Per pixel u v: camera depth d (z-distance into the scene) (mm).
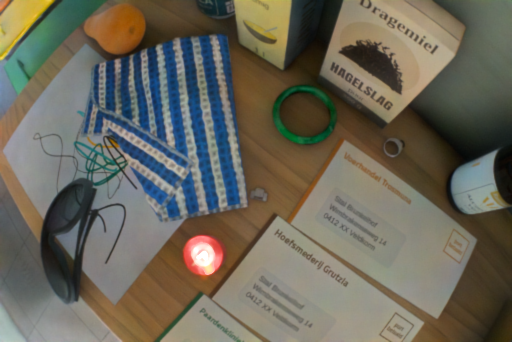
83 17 565
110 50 315
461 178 275
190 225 303
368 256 293
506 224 297
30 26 596
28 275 1037
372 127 324
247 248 296
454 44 169
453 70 239
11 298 1006
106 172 315
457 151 328
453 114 287
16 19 590
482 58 198
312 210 303
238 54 345
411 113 328
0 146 325
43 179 314
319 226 300
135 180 313
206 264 268
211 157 302
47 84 344
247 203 303
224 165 300
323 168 313
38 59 544
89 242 298
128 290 288
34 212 305
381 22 194
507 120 222
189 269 293
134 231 301
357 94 301
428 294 282
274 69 340
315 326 278
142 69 321
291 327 278
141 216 304
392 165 315
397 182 309
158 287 289
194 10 362
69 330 991
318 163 316
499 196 215
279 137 322
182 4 366
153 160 300
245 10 273
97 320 1008
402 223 299
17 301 1005
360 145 320
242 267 292
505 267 285
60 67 349
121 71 333
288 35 271
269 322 280
